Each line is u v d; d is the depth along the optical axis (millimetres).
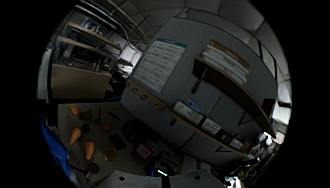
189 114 408
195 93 534
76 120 225
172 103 596
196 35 513
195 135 521
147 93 655
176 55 582
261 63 226
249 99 215
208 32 465
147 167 288
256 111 205
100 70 1406
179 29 570
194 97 537
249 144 212
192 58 539
